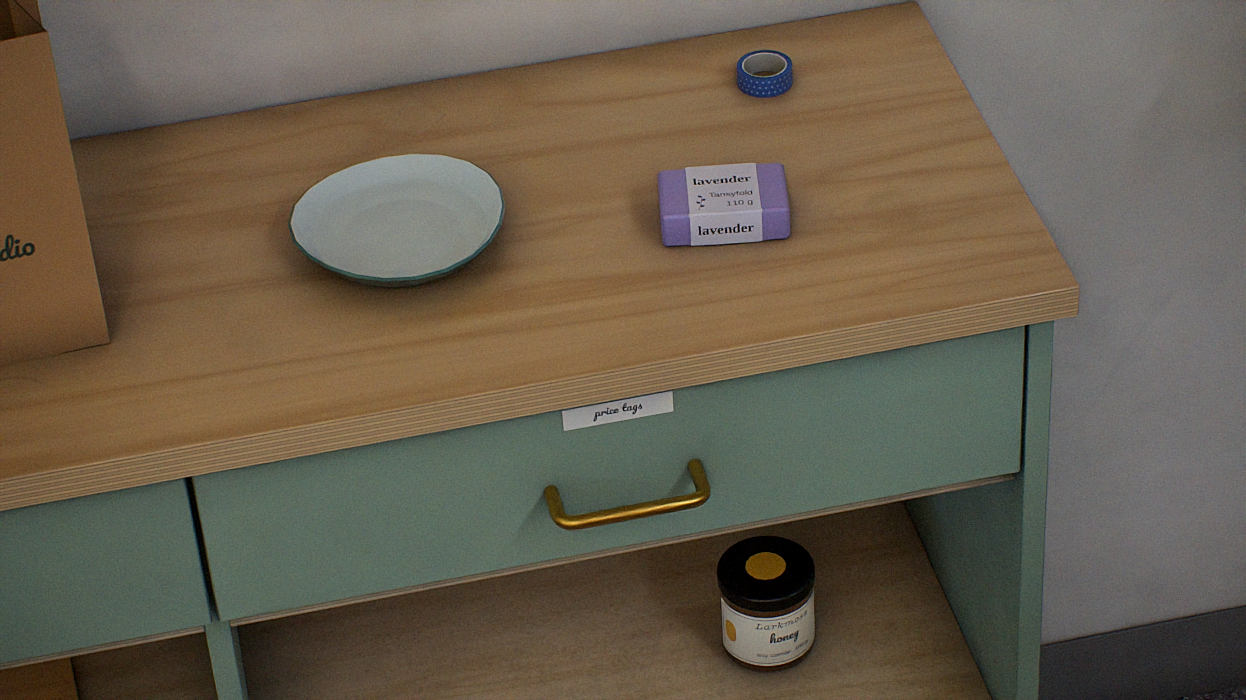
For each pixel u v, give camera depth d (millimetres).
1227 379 2548
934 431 2027
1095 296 2461
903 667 2308
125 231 2063
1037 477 2073
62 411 1908
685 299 1964
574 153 2108
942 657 2314
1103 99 2343
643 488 2001
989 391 2016
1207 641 2731
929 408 2013
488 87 2183
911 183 2055
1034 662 2182
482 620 2377
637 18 2206
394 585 2005
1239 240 2459
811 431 2003
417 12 2162
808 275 1978
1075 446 2557
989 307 1946
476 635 2364
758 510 2035
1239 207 2438
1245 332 2521
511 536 2001
